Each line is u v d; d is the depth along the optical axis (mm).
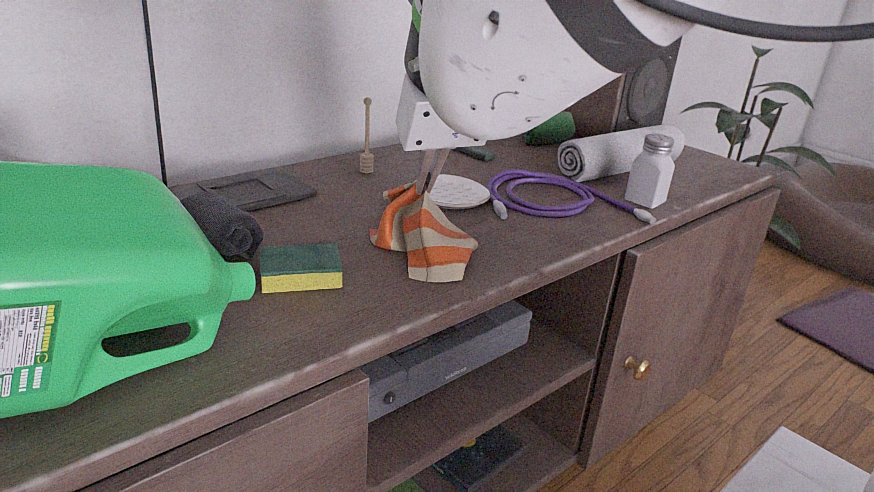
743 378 1435
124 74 834
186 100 900
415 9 500
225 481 504
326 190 880
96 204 453
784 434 556
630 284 853
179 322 526
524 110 358
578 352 931
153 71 816
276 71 973
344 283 662
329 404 550
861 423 1327
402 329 599
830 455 537
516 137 1167
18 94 766
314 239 746
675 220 898
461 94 354
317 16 983
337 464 589
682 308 1007
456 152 1066
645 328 941
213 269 469
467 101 355
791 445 544
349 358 565
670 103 1796
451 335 834
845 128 2467
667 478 1152
